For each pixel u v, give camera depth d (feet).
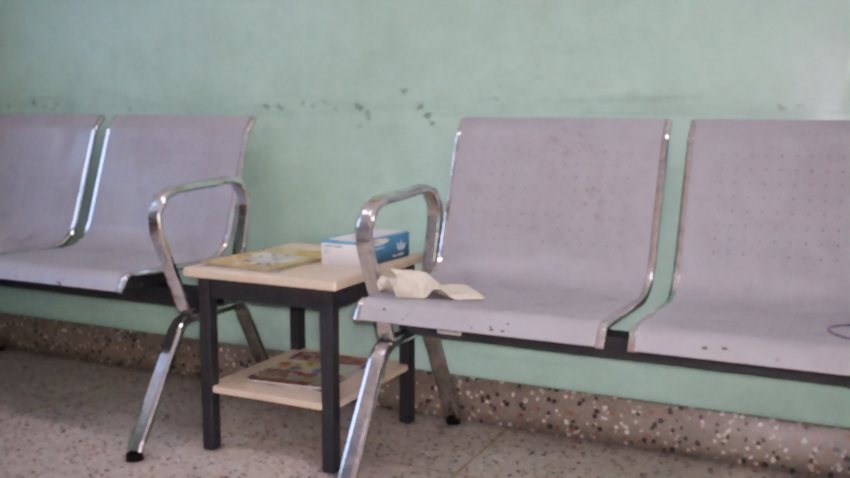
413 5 7.915
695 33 6.951
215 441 7.452
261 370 7.823
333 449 6.935
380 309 6.187
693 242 6.593
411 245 8.203
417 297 6.262
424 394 8.298
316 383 7.326
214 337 7.361
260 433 7.834
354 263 7.234
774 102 6.772
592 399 7.622
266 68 8.635
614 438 7.581
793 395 6.962
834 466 6.872
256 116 8.748
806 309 6.059
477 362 8.063
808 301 6.133
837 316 5.911
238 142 8.450
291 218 8.717
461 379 8.120
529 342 6.734
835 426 6.863
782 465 7.032
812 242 6.269
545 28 7.443
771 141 6.517
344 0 8.196
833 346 5.050
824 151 6.358
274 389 7.300
